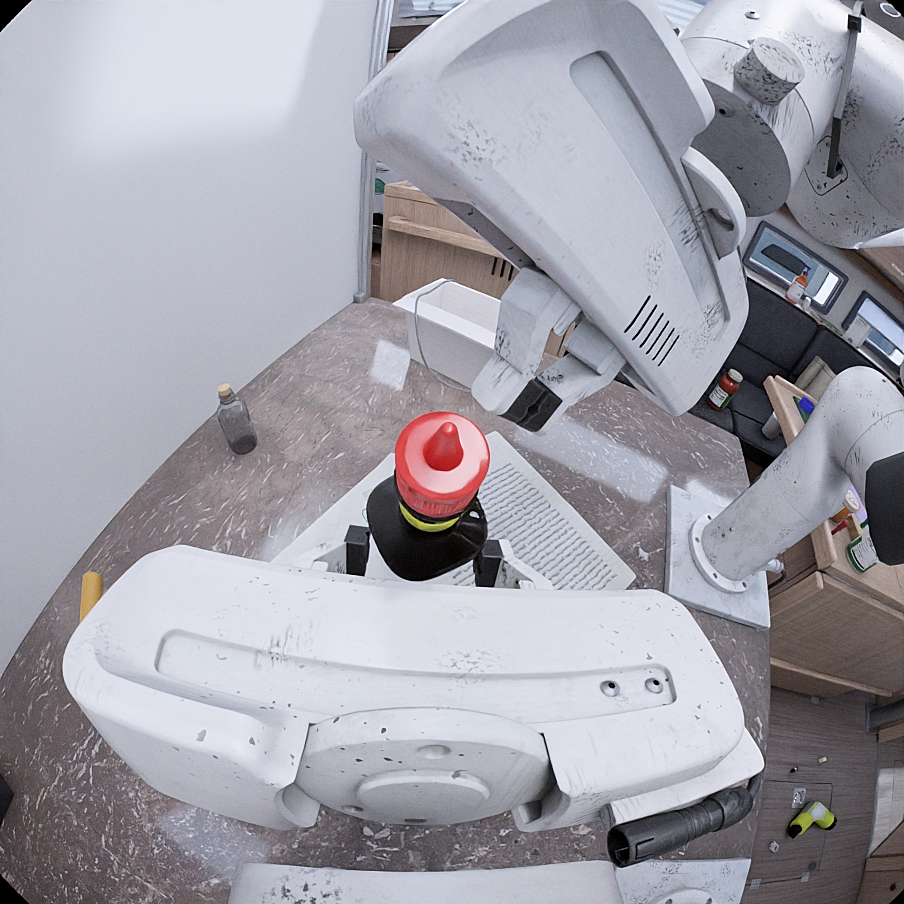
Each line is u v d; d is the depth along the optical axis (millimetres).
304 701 72
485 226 103
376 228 1666
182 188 276
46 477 242
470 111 56
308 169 434
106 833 132
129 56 129
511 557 157
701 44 63
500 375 128
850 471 232
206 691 63
